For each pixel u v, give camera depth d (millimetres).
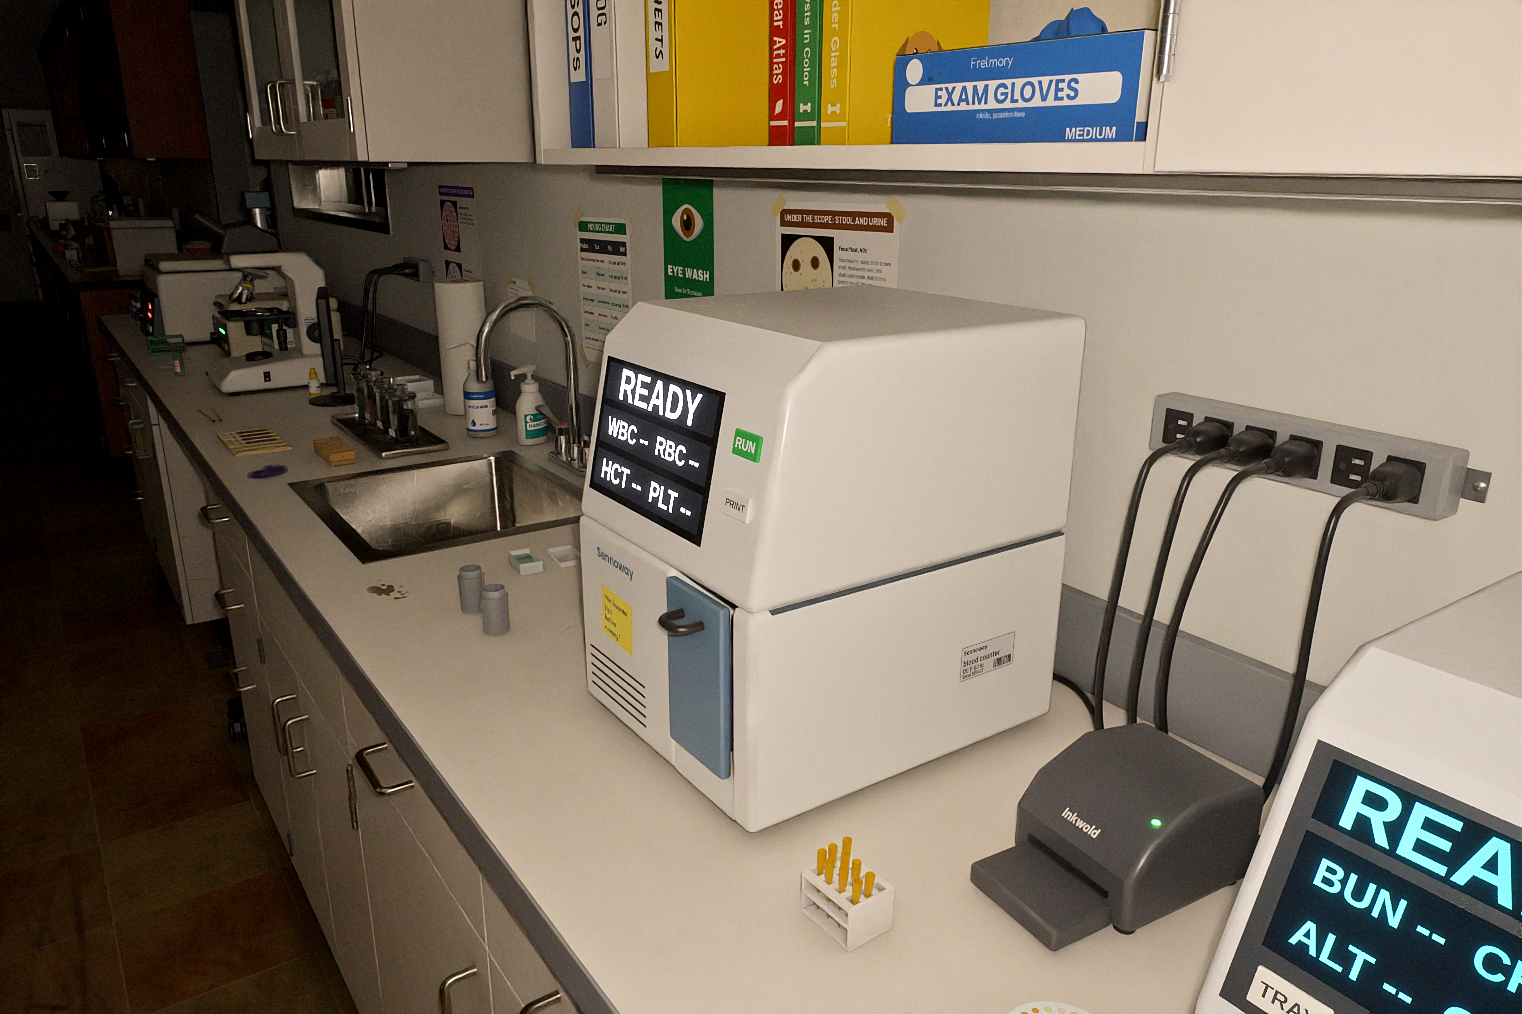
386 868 1347
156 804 2476
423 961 1262
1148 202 981
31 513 4485
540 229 2083
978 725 989
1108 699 1095
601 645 1034
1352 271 843
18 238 9734
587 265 1941
